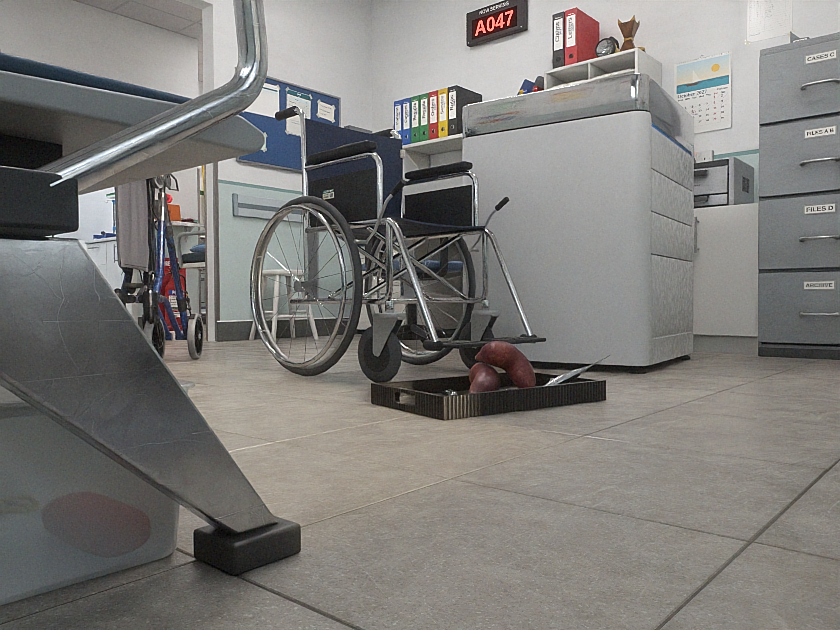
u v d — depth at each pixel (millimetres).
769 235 2928
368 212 2110
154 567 650
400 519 788
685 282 2740
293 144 4743
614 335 2333
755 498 862
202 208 7672
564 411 1543
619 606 561
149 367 576
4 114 541
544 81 3968
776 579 613
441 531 746
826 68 2777
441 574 629
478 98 4613
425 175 2536
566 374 1758
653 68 3760
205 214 4373
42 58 5397
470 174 2395
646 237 2296
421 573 631
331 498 873
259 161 4531
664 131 2458
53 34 5457
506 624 531
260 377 2269
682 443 1193
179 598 581
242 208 4428
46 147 631
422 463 1057
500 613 550
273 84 4610
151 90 624
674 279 2593
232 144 652
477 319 2380
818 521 772
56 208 472
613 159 2322
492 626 528
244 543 632
